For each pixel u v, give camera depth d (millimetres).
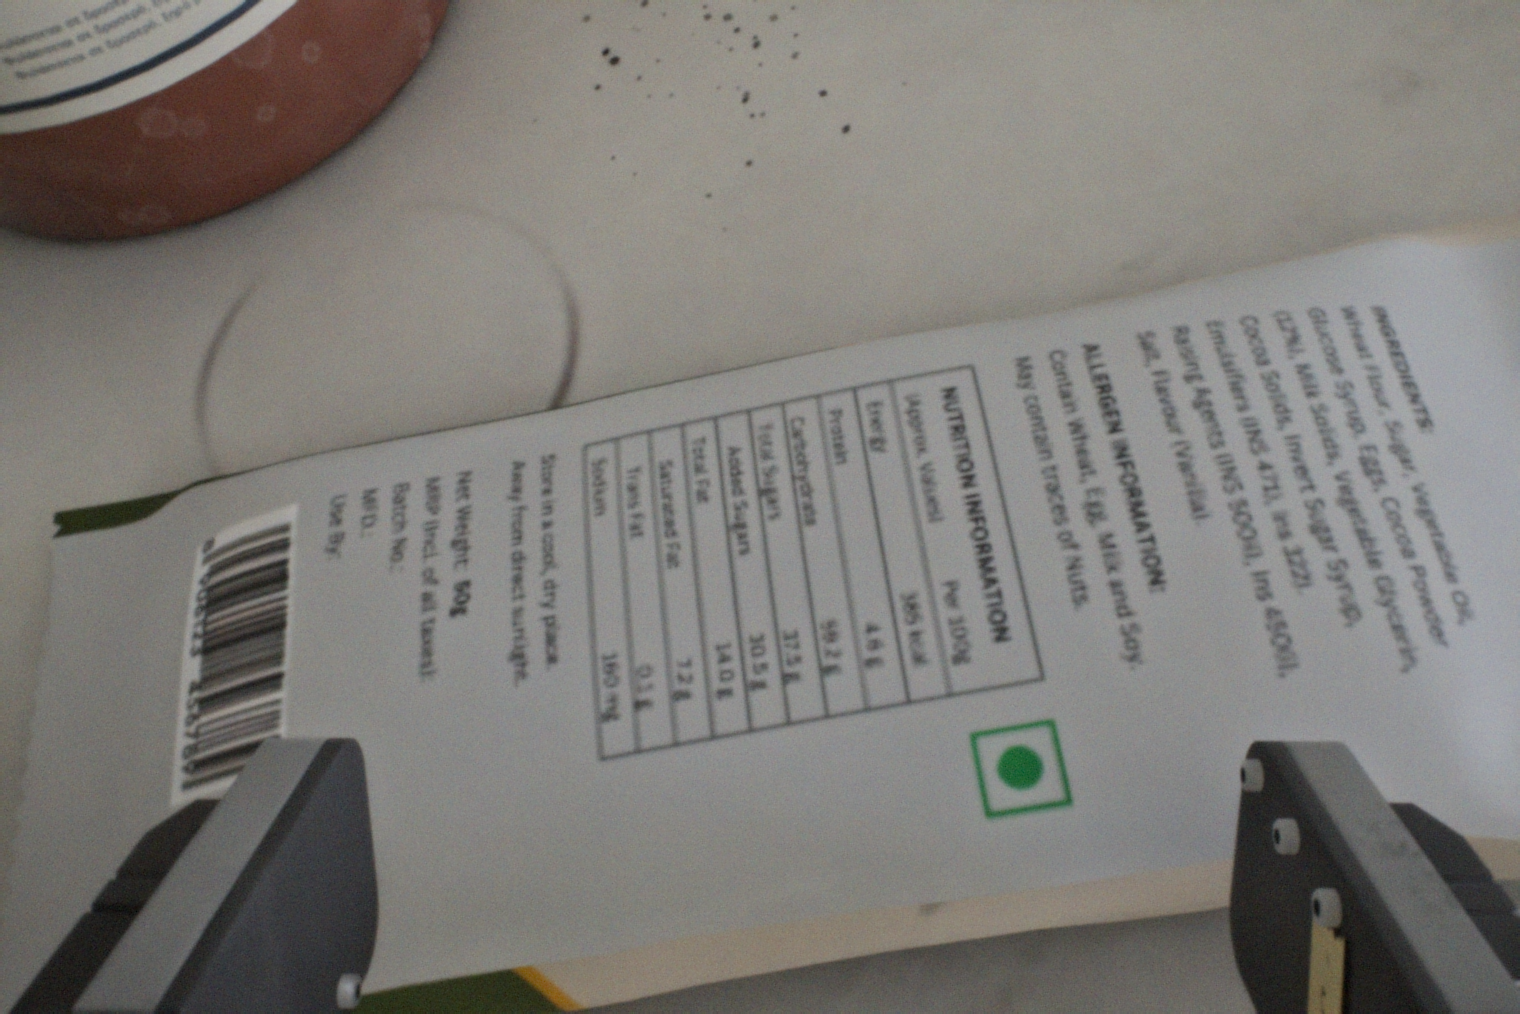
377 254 214
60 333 217
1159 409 152
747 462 158
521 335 203
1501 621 142
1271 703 136
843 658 145
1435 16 203
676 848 140
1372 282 162
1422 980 91
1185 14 210
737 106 216
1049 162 202
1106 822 135
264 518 168
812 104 214
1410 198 190
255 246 219
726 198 209
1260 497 146
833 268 200
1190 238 192
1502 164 190
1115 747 137
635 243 207
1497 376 161
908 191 204
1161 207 195
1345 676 137
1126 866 135
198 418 206
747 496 155
